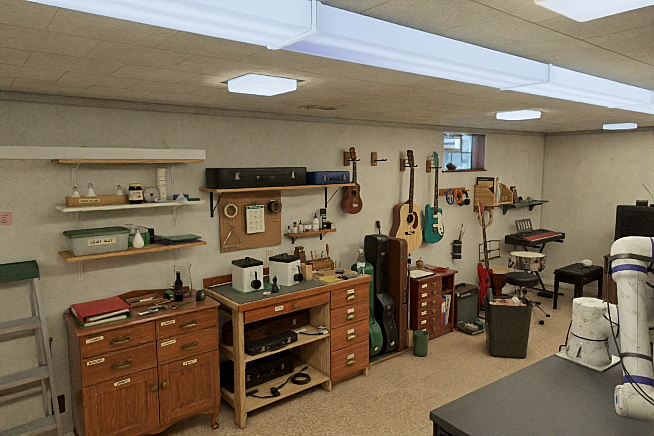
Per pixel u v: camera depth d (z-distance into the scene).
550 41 1.517
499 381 2.051
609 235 5.815
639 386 1.544
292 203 3.755
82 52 1.625
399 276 4.028
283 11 1.058
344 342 3.527
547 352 4.207
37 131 2.604
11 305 2.601
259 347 3.077
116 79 2.134
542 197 6.440
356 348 3.616
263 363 3.380
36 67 1.877
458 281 5.353
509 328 4.040
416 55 1.388
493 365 3.938
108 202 2.704
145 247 2.831
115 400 2.585
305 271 3.467
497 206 5.566
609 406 1.849
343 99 2.820
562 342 4.438
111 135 2.846
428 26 1.330
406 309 4.114
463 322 4.856
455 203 5.182
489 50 1.591
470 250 5.454
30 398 2.702
